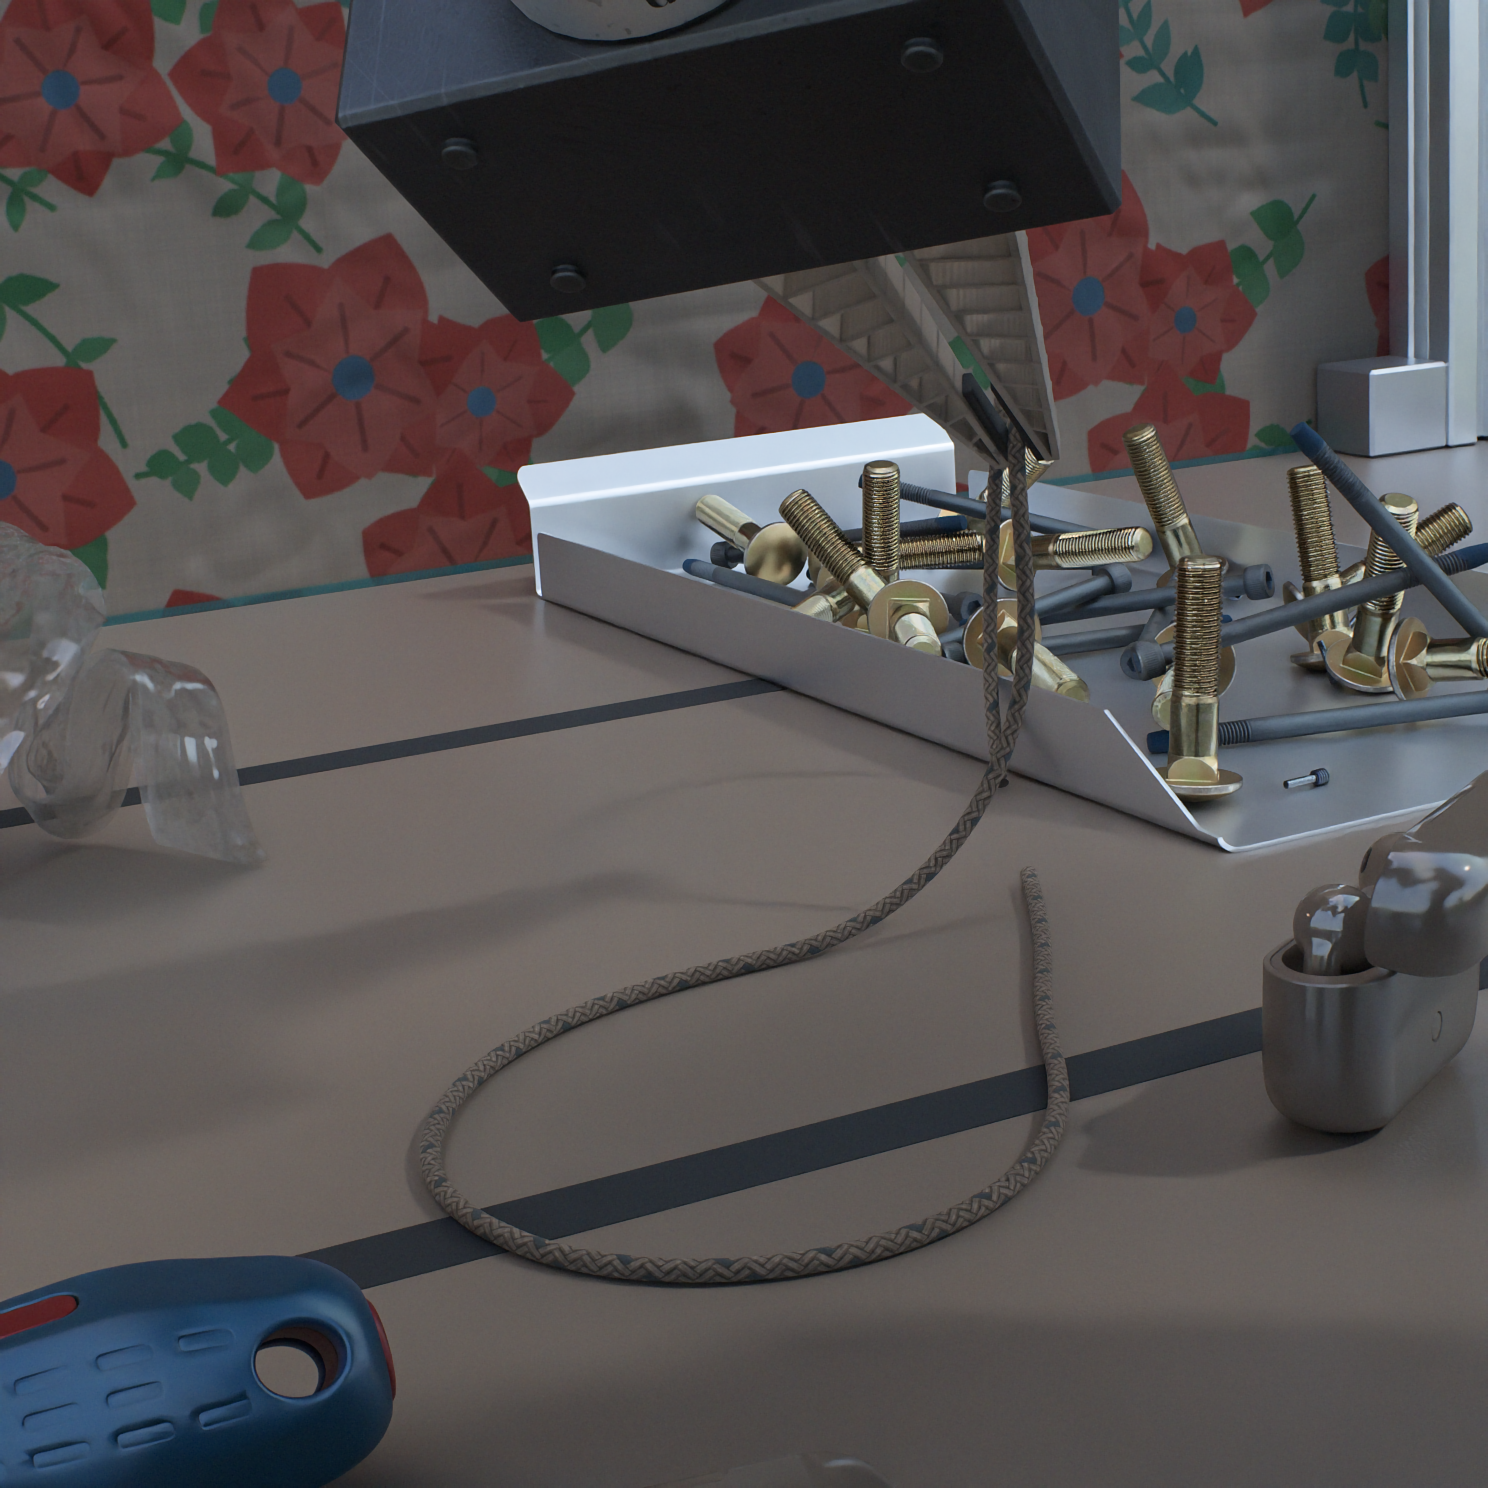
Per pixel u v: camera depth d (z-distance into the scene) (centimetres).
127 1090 47.6
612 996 50.0
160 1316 31.4
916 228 42.5
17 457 86.6
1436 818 41.6
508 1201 42.0
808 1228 40.4
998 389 52.3
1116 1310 37.2
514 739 70.9
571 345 94.7
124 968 54.3
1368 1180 40.9
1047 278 103.1
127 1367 31.0
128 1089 47.7
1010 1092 45.1
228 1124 45.8
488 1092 46.6
